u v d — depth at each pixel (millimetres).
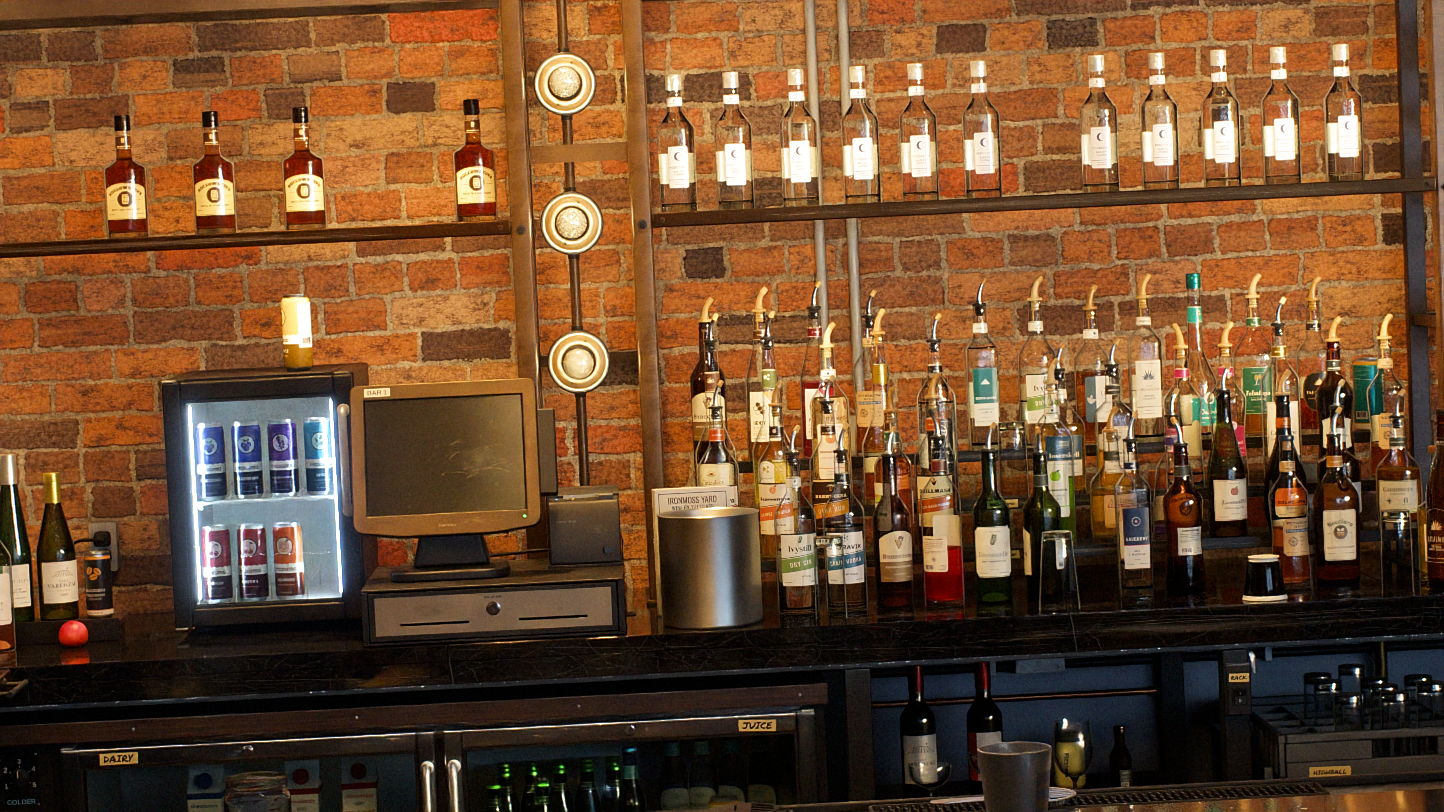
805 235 6851
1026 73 6849
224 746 6146
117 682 6052
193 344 6817
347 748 6154
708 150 6834
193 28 6780
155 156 6792
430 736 6158
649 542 6546
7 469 6399
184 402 6351
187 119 6790
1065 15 6845
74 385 6813
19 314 6801
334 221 6813
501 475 6208
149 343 6814
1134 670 6927
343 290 6822
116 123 6550
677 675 6122
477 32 6802
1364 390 6730
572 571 6242
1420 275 6838
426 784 6115
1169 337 6892
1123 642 6117
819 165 6823
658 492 6333
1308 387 6712
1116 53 6853
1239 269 6889
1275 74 6627
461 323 6836
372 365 6834
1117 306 6884
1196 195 6538
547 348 6845
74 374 6812
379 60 6798
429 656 6071
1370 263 6899
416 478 6203
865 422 6688
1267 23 6861
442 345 6837
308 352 6496
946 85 6844
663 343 6854
